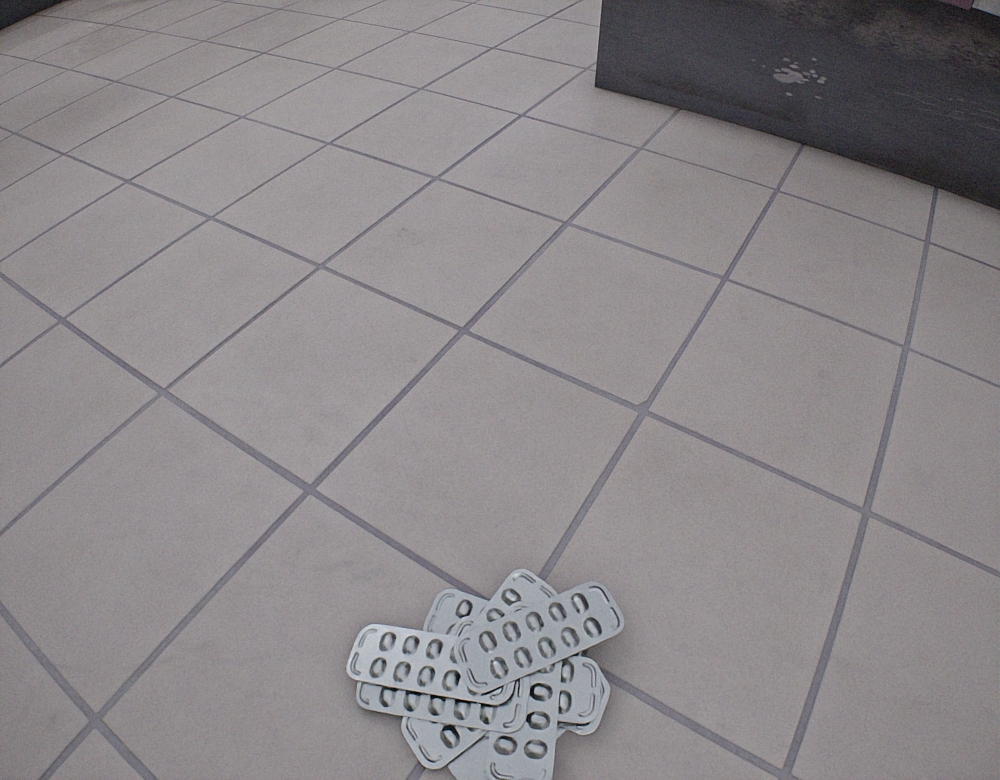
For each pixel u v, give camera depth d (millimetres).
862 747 335
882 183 745
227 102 917
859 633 380
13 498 451
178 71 1020
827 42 703
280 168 772
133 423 501
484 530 435
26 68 1110
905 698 351
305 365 543
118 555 421
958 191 727
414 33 1096
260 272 631
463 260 639
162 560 419
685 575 411
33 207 738
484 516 442
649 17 804
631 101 890
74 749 334
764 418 498
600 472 466
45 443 487
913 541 422
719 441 484
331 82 952
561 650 357
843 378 526
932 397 511
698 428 492
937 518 434
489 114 862
